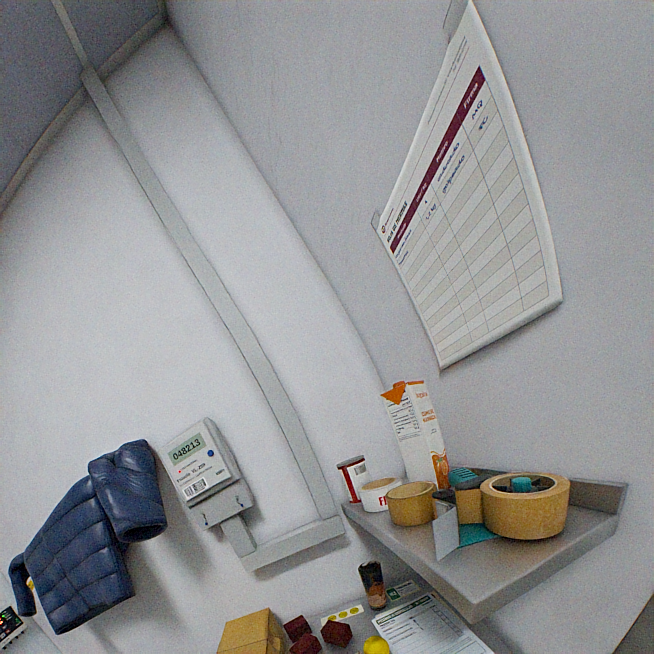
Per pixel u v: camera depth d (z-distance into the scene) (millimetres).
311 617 769
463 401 248
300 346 428
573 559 114
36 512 672
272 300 366
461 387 234
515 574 135
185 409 520
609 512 92
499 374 158
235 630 692
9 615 793
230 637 671
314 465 537
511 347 122
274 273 323
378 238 151
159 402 509
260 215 231
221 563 722
